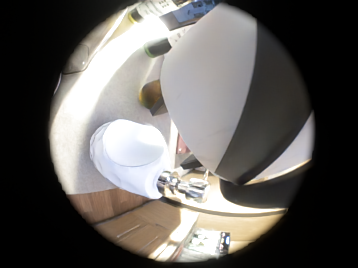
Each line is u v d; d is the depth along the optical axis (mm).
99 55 120
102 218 624
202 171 3454
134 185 85
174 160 440
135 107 240
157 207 1263
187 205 1323
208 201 1422
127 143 153
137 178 86
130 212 1023
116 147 135
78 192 90
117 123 151
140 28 189
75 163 101
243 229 826
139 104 252
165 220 971
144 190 86
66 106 85
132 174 86
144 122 273
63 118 82
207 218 1142
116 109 189
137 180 86
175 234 716
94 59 114
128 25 149
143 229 709
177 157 466
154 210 1166
